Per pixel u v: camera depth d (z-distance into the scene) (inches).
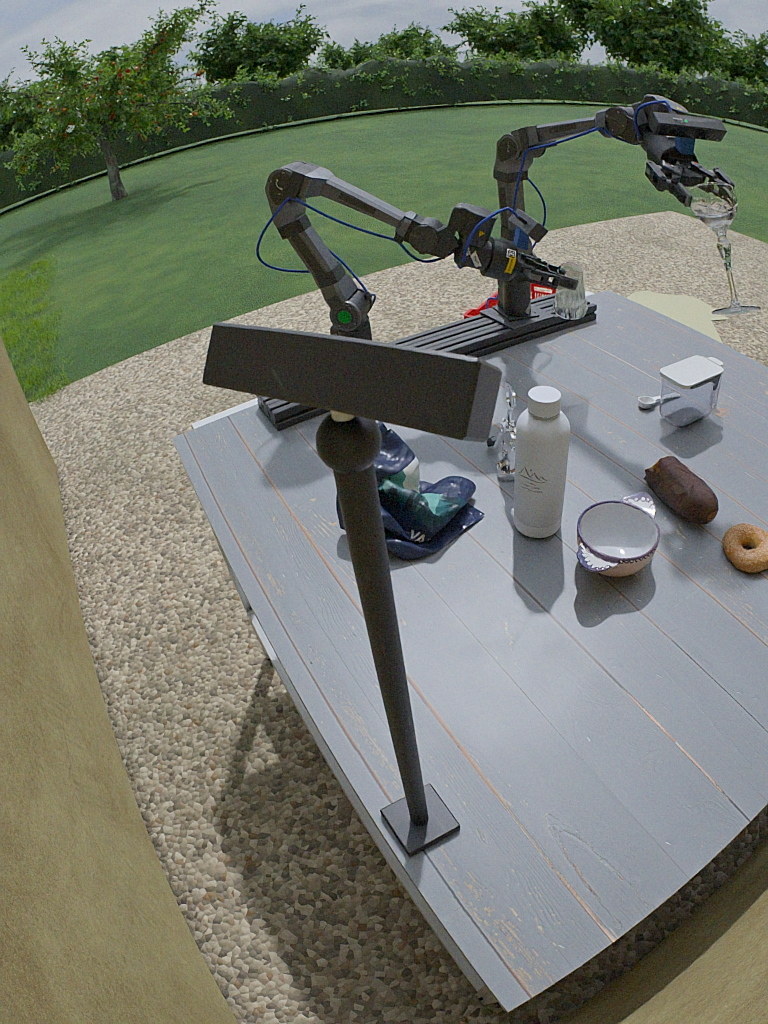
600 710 24.60
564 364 48.10
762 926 16.33
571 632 28.11
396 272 154.46
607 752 22.97
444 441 41.23
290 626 30.34
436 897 19.17
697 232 177.26
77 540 82.78
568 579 30.70
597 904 17.92
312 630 30.02
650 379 45.29
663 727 23.35
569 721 24.44
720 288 134.18
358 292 44.14
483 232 36.79
